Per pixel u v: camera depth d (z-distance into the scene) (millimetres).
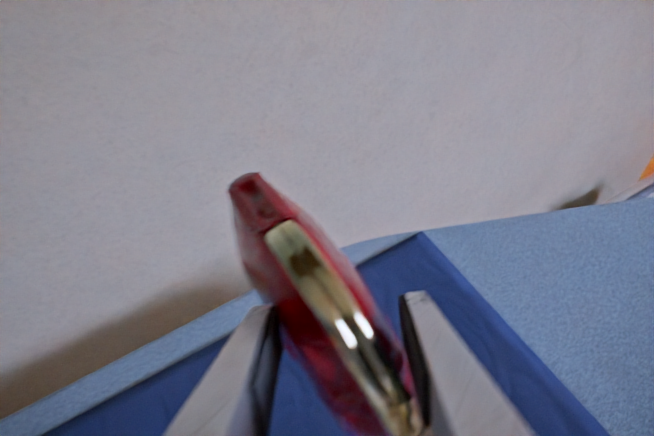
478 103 570
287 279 108
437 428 83
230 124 402
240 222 129
